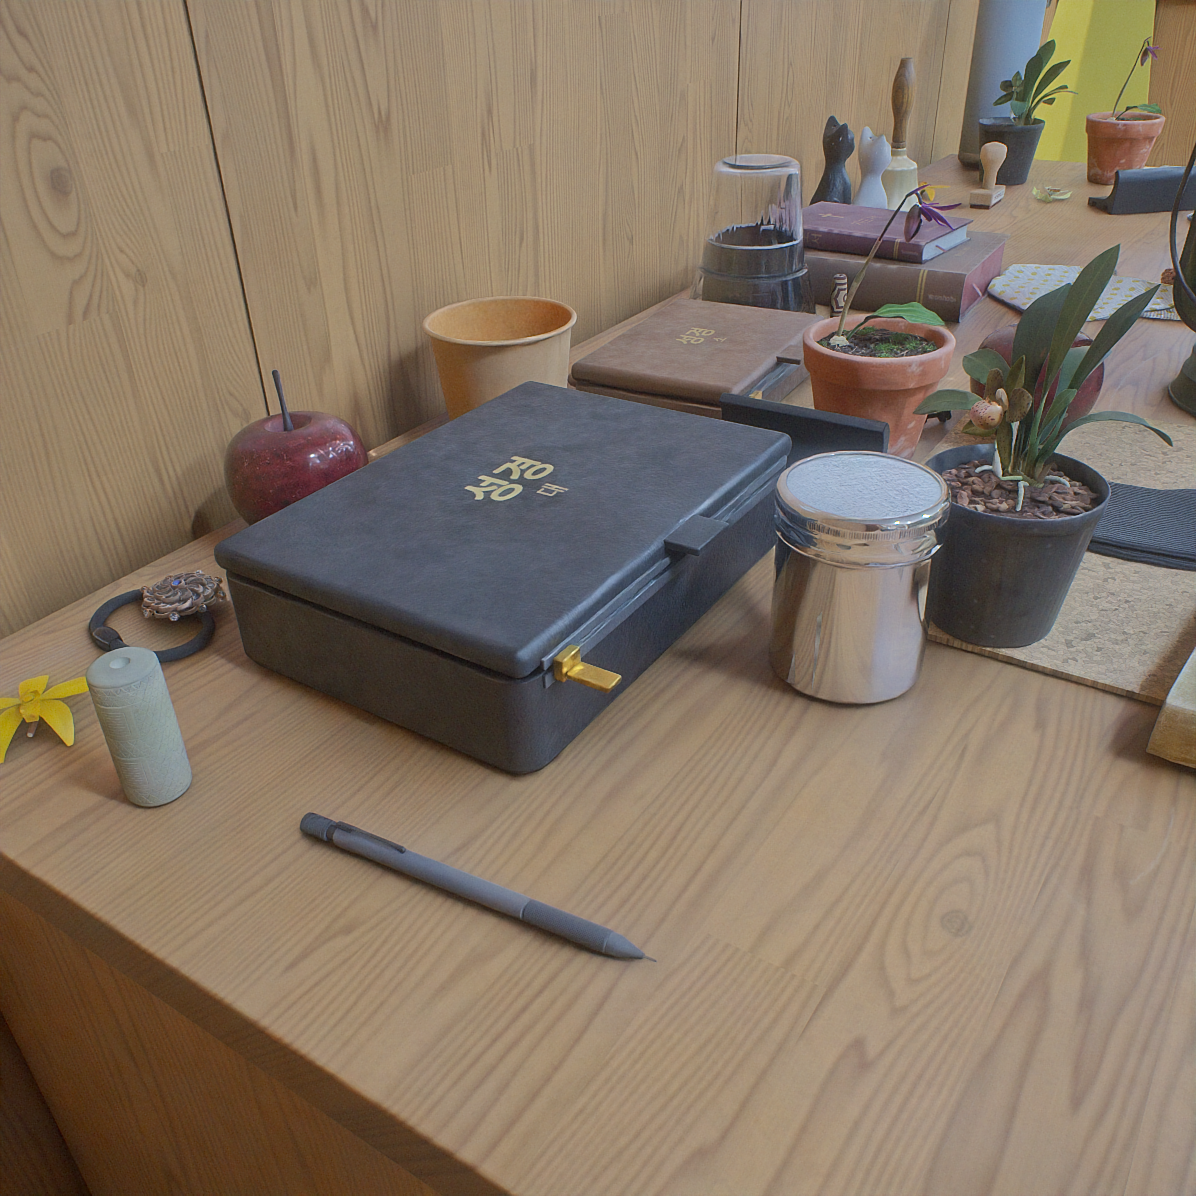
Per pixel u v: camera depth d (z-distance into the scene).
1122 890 0.365
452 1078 0.313
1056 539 0.442
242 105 0.575
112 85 0.513
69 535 0.557
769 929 0.356
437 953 0.352
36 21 0.477
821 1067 0.312
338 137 0.634
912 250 0.891
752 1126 0.298
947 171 1.428
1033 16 1.323
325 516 0.487
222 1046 0.405
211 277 0.587
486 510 0.487
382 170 0.670
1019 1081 0.306
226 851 0.395
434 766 0.432
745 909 0.364
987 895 0.365
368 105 0.647
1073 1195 0.279
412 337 0.732
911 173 1.192
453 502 0.495
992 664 0.479
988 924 0.355
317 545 0.464
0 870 0.408
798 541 0.427
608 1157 0.291
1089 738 0.433
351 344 0.687
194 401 0.599
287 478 0.545
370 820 0.407
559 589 0.426
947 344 0.621
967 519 0.448
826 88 1.172
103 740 0.454
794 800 0.408
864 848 0.386
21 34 0.473
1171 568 0.536
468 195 0.741
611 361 0.717
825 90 1.172
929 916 0.358
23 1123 0.633
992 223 1.174
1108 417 0.455
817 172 1.211
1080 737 0.434
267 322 0.627
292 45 0.591
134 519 0.587
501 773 0.427
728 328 0.768
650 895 0.370
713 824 0.399
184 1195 0.542
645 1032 0.324
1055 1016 0.324
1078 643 0.483
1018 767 0.420
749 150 1.063
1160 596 0.514
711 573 0.509
